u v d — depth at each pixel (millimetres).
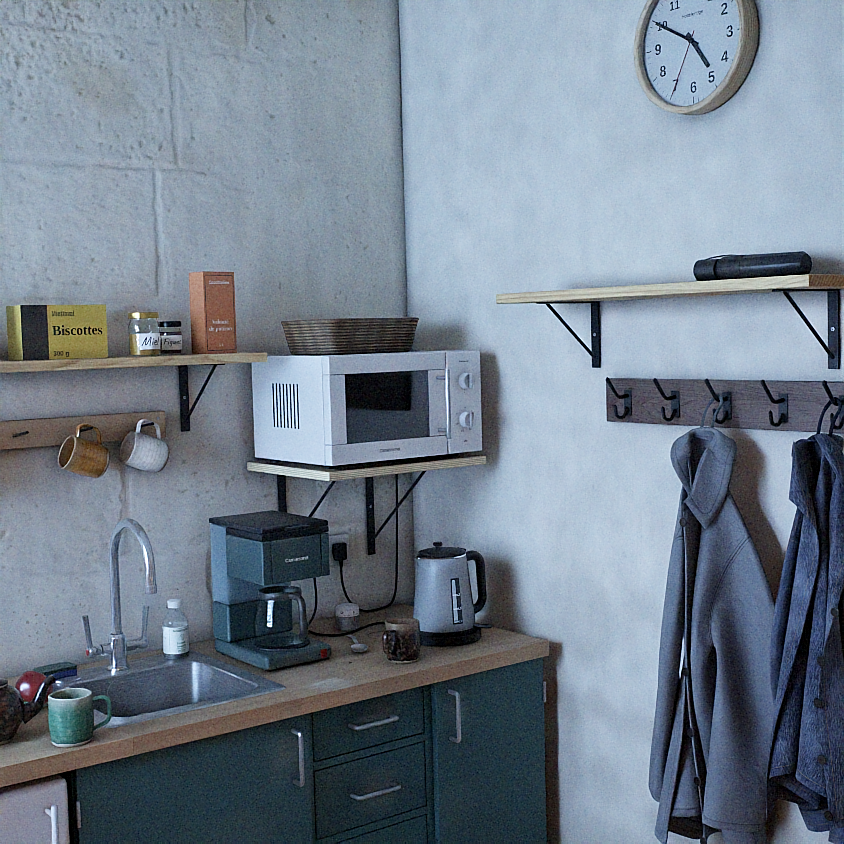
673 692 2614
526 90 3100
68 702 2361
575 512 3056
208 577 3187
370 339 3087
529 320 3144
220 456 3196
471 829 2980
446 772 2927
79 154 2942
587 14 2922
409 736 2886
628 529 2921
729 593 2585
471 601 3109
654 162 2790
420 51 3418
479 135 3249
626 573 2935
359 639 3151
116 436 3000
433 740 2917
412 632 2900
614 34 2860
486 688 2993
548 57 3032
